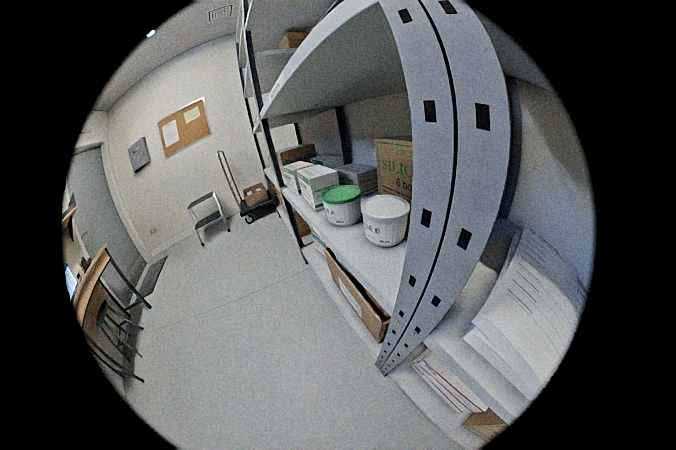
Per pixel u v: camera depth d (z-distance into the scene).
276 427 0.290
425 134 0.082
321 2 0.181
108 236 0.684
